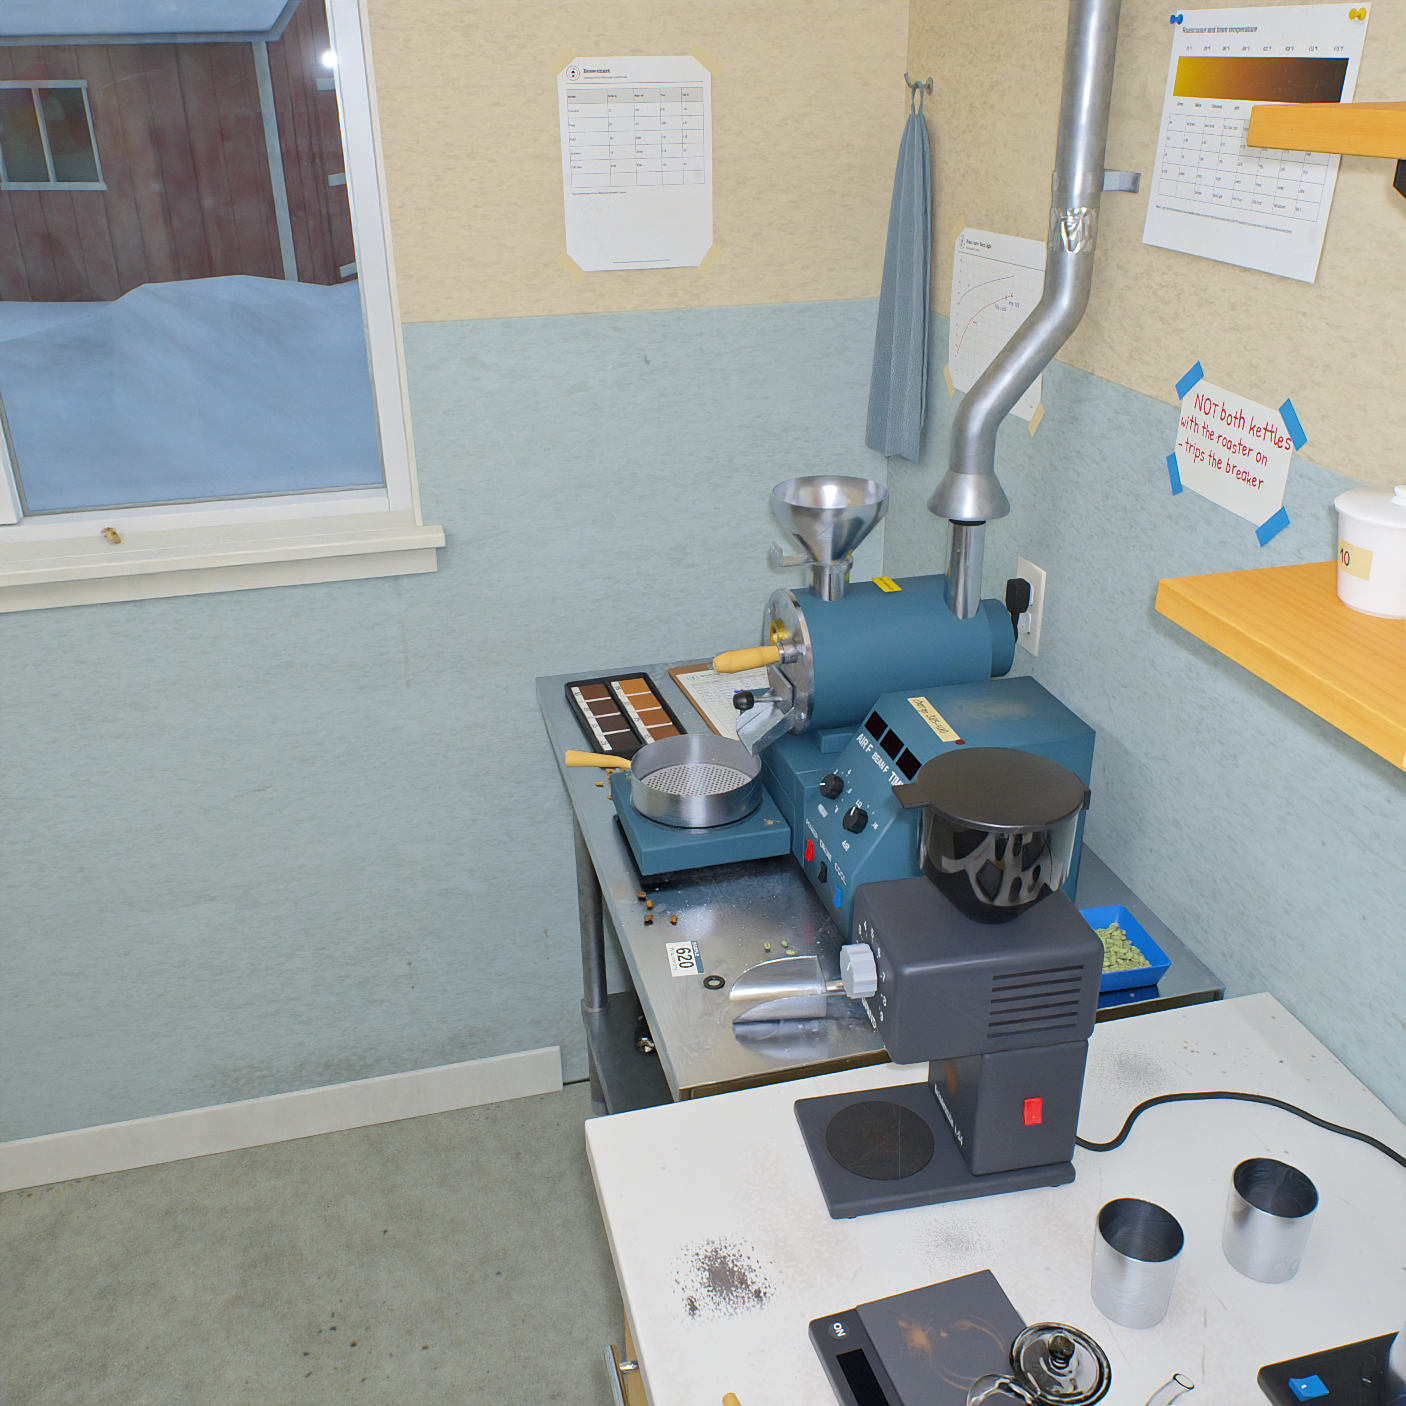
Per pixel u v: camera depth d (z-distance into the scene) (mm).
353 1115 2444
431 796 2232
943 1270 1044
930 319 1963
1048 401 1654
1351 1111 1195
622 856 1671
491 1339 2046
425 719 2172
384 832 2237
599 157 1884
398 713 2156
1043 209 1611
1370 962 1206
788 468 2151
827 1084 1235
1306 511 1218
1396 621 914
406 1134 2442
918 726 1462
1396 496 911
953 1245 1065
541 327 1963
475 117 1827
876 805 1455
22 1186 2330
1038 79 1586
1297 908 1298
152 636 2007
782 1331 995
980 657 1614
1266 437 1258
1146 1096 1216
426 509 2031
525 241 1909
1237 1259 1034
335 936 2295
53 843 2101
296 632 2059
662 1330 997
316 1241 2221
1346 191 1123
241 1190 2324
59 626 1967
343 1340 2047
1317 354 1180
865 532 1551
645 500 2113
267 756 2130
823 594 1598
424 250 1880
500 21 1786
